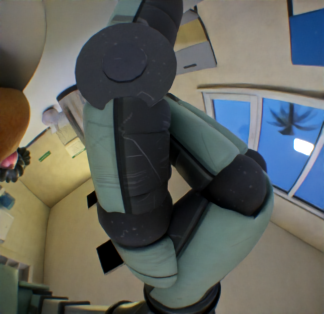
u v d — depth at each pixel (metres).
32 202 2.268
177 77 1.253
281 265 0.636
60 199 3.186
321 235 0.441
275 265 0.680
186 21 0.430
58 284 0.987
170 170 0.086
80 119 0.220
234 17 0.394
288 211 0.828
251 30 0.389
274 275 0.598
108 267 1.305
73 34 0.052
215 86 0.958
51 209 2.934
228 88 0.825
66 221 2.353
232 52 0.615
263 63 0.493
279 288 0.457
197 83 1.098
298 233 0.726
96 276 1.193
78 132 0.235
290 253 0.671
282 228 0.962
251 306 0.459
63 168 3.029
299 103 0.439
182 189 2.243
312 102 0.353
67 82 0.155
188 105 0.051
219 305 0.608
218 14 0.445
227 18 0.431
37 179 2.544
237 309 0.496
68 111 0.203
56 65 0.081
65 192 3.251
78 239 1.858
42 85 0.099
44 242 1.805
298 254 0.597
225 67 0.753
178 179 2.480
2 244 0.738
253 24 0.349
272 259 0.756
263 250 0.908
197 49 0.574
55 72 0.094
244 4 0.282
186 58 0.674
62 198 3.226
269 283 0.560
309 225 0.580
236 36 0.497
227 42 0.582
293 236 0.794
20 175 0.221
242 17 0.359
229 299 0.625
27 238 1.382
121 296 0.917
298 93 0.403
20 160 0.217
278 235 0.935
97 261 1.428
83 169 3.445
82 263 1.398
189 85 1.200
